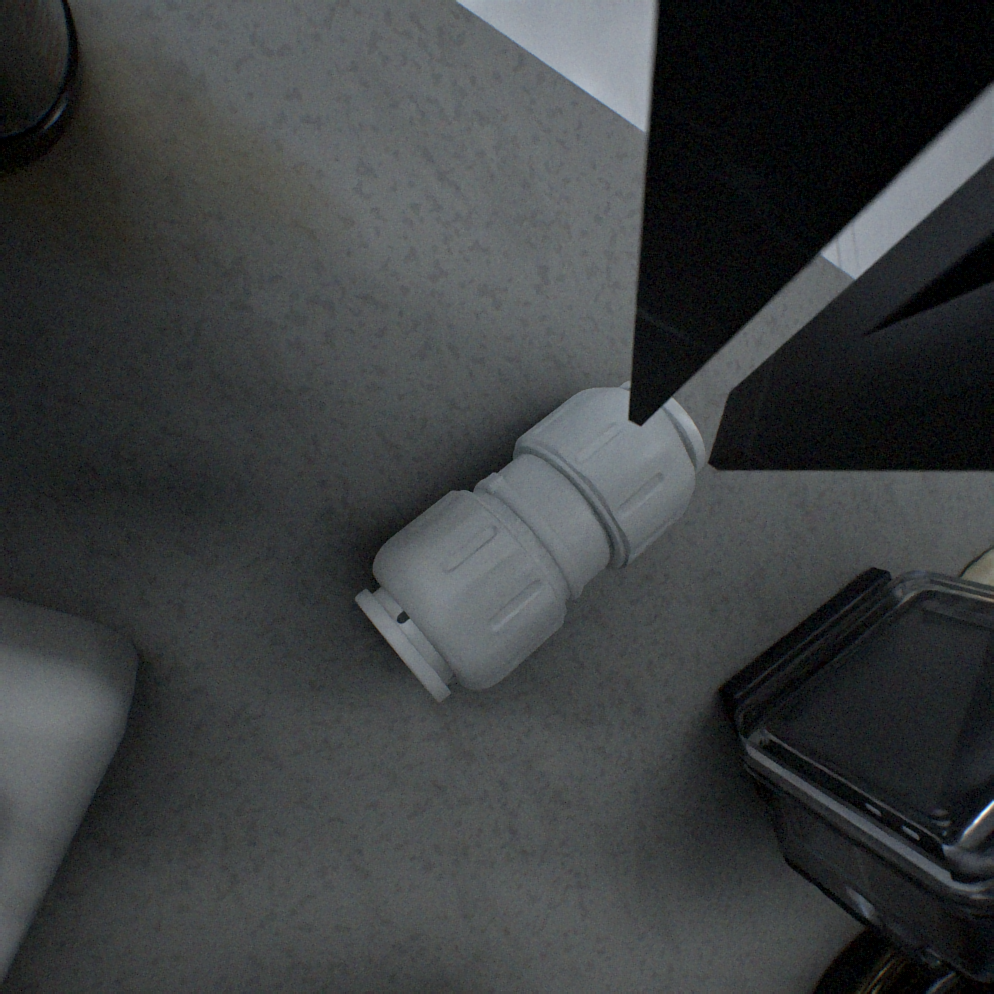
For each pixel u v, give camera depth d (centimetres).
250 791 10.9
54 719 7.0
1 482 8.9
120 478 9.5
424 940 12.7
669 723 14.7
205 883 10.7
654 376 5.7
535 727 13.2
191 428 9.8
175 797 10.4
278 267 10.0
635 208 12.7
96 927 10.1
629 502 10.1
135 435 9.5
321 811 11.4
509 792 13.1
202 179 9.4
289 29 9.7
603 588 13.4
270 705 10.8
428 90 10.6
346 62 10.1
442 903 12.7
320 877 11.6
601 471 9.9
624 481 9.9
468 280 11.3
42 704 6.9
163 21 9.0
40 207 8.7
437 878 12.6
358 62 10.1
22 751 6.8
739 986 16.9
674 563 14.2
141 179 9.1
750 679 15.0
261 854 11.1
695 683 14.9
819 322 6.4
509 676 12.7
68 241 8.8
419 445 11.3
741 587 15.1
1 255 8.6
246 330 9.9
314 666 11.1
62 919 9.9
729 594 15.0
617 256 12.6
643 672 14.2
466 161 11.1
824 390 5.7
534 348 12.1
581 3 23.3
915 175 31.9
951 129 32.6
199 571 10.1
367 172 10.4
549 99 11.6
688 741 15.0
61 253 8.8
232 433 10.0
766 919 17.0
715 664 15.1
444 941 12.9
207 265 9.6
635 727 14.3
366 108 10.3
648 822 14.8
